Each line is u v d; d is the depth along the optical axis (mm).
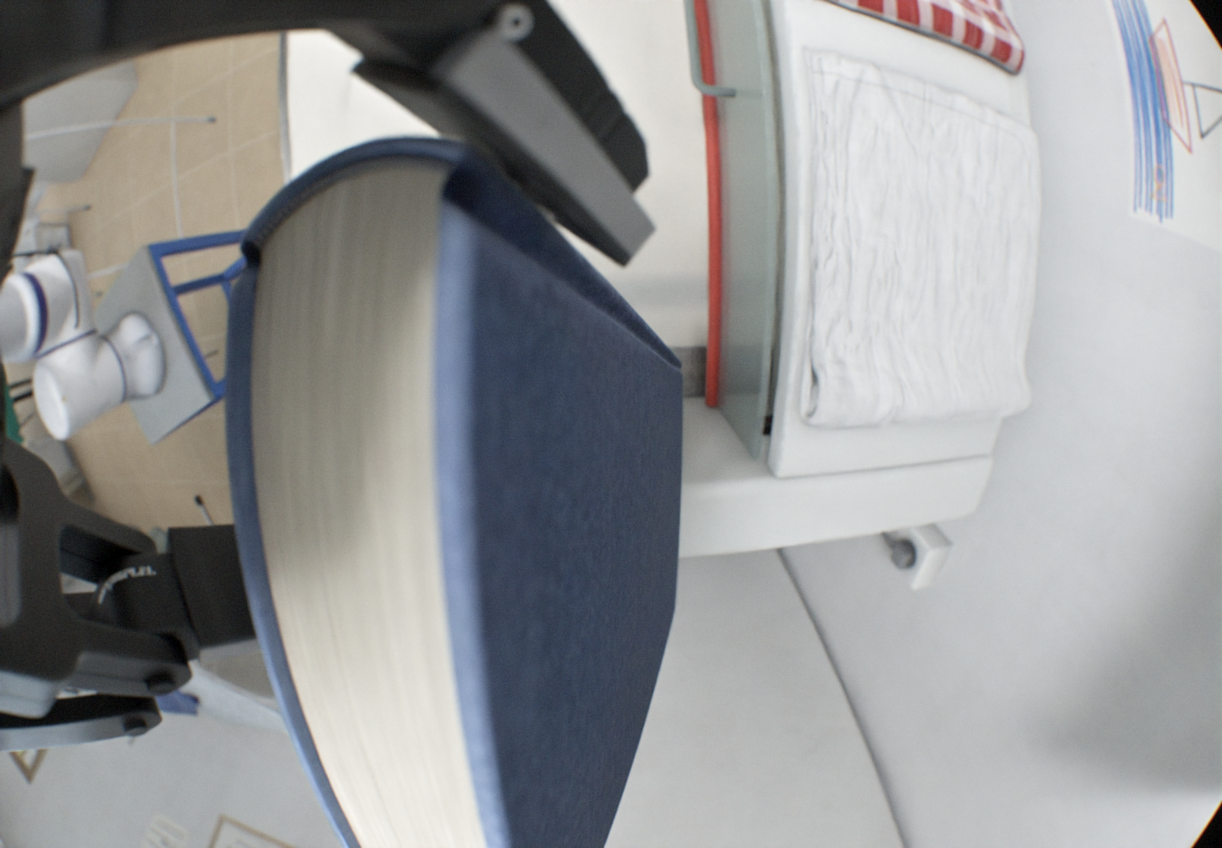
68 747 584
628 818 503
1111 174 144
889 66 195
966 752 323
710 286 427
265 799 826
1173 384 126
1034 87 189
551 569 53
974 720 330
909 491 348
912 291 264
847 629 704
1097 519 215
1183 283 98
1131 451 178
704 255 447
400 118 379
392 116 378
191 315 1262
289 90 349
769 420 419
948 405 276
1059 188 215
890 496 350
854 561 702
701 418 465
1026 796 192
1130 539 170
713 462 380
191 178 1033
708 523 359
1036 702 241
